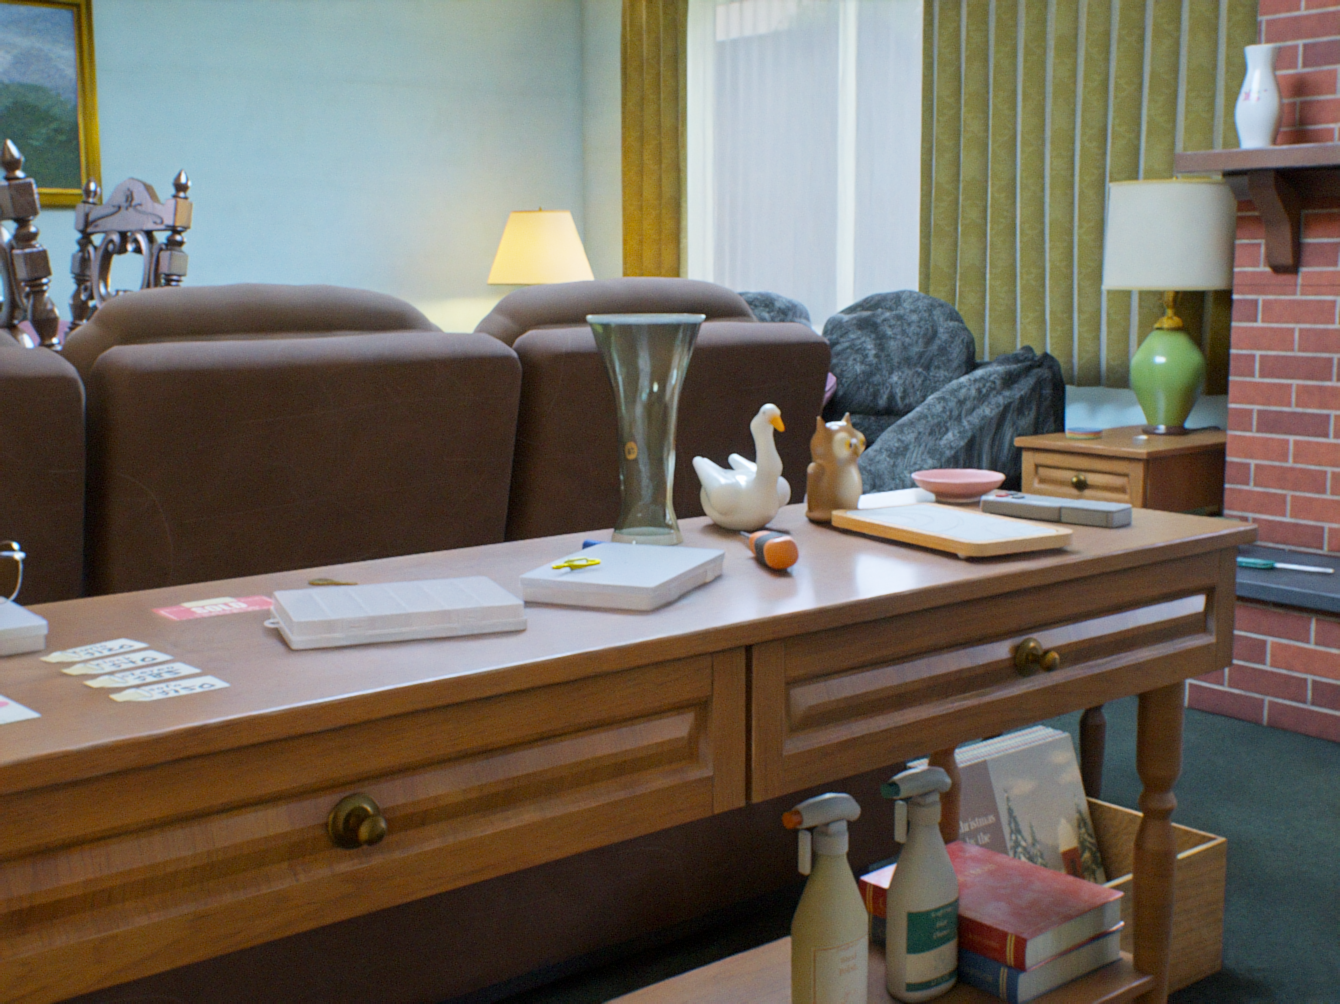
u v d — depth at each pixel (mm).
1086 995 1854
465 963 2161
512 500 2146
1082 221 4777
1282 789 3197
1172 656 1770
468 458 2029
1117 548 1673
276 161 5962
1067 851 2470
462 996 2184
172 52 5675
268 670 1182
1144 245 4155
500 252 6130
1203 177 4487
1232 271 4164
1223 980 2346
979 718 1569
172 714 1066
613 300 2291
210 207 5821
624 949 2358
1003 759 2433
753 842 2479
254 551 1880
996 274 5048
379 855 1158
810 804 1715
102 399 1745
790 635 1376
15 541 1699
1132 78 4629
